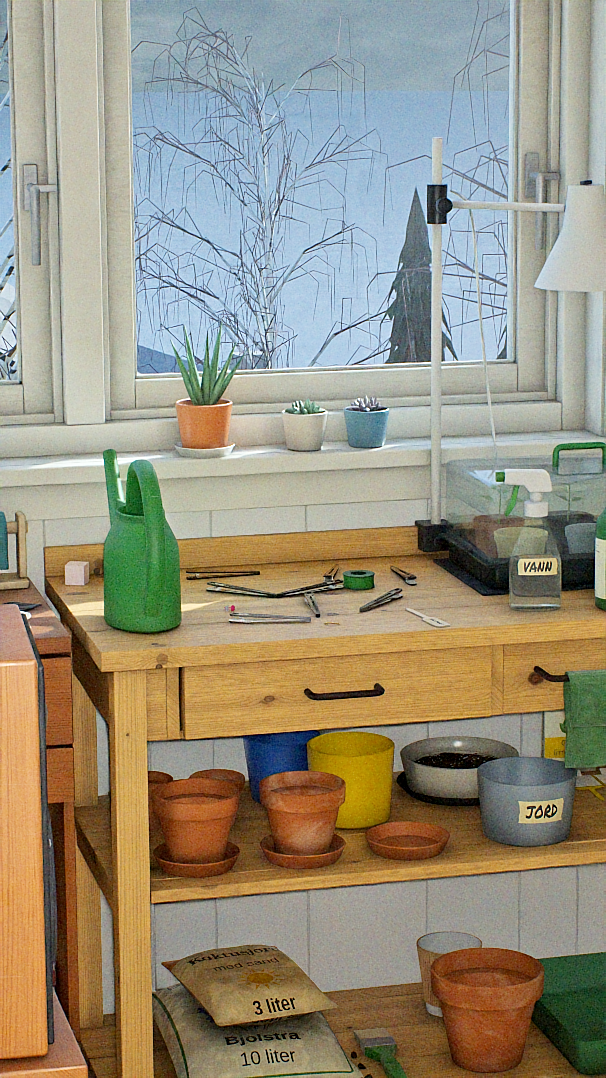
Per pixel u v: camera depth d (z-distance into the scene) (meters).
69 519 3.977
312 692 3.576
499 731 4.221
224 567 4.017
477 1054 3.867
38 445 4.019
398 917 4.241
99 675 3.705
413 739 4.187
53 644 3.585
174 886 3.623
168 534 3.613
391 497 4.086
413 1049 3.967
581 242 3.837
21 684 1.427
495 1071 3.877
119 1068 3.666
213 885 3.627
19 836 1.444
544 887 4.296
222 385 4.008
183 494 4.002
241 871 3.684
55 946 1.487
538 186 4.139
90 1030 4.048
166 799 3.724
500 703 3.691
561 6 4.119
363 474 4.067
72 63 3.918
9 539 3.960
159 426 4.060
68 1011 3.712
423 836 3.816
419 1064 3.911
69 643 3.590
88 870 4.013
